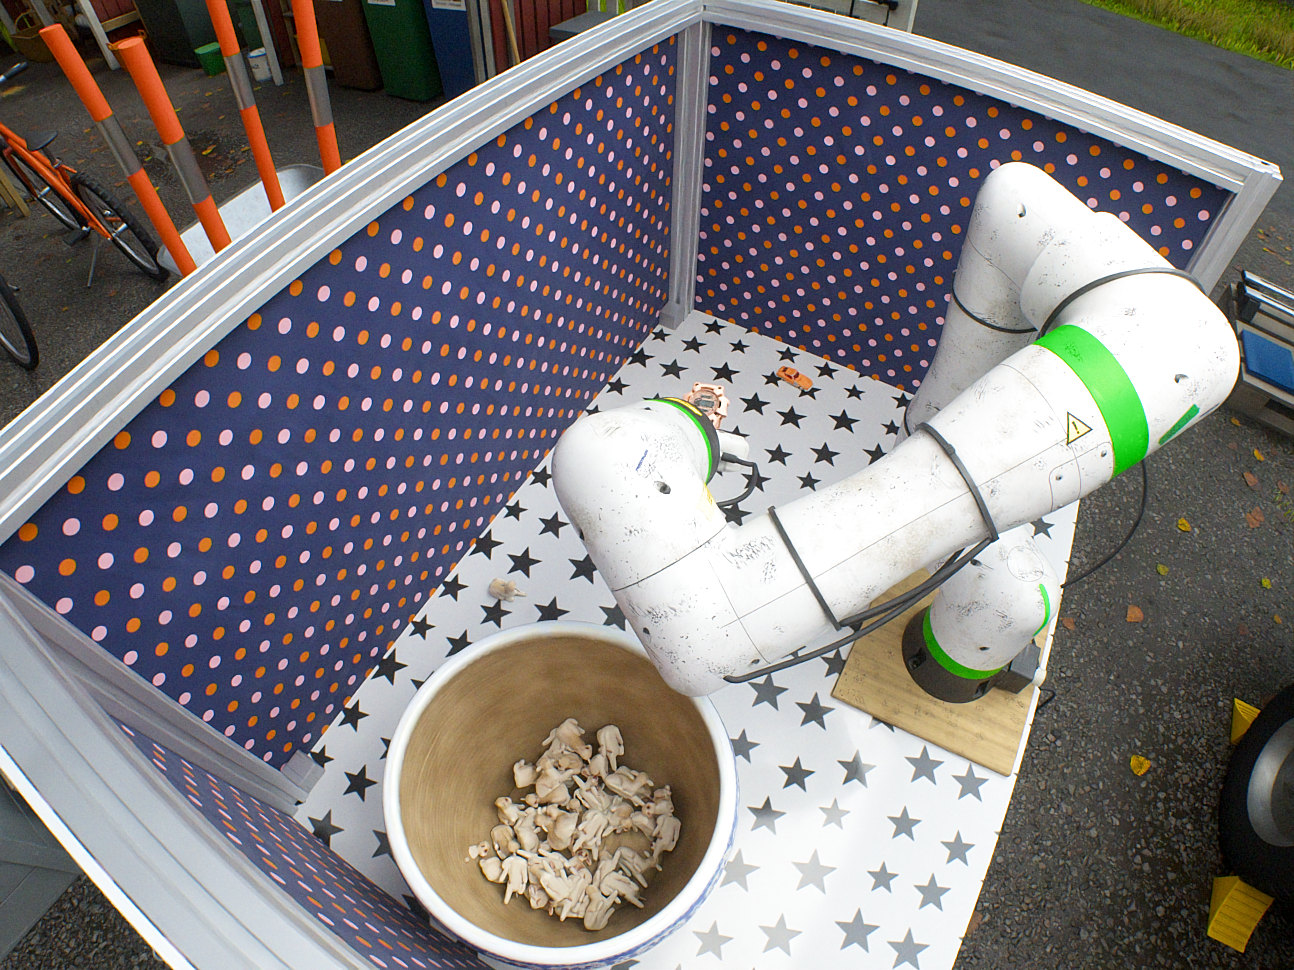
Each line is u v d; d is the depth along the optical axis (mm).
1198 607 1831
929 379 776
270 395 604
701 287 1380
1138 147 749
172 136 604
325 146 799
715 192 1202
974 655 833
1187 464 2181
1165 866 1389
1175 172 772
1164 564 1927
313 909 433
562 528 1105
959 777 871
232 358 547
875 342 1261
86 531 465
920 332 1194
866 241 1122
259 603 690
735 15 913
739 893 786
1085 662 1736
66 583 460
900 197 1033
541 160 829
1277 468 2184
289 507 684
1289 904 1157
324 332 636
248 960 222
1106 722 1628
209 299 462
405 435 822
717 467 669
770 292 1303
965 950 1311
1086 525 2015
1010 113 847
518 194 820
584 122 871
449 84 3522
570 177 903
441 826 712
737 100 1049
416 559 951
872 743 903
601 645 718
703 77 1031
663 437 519
